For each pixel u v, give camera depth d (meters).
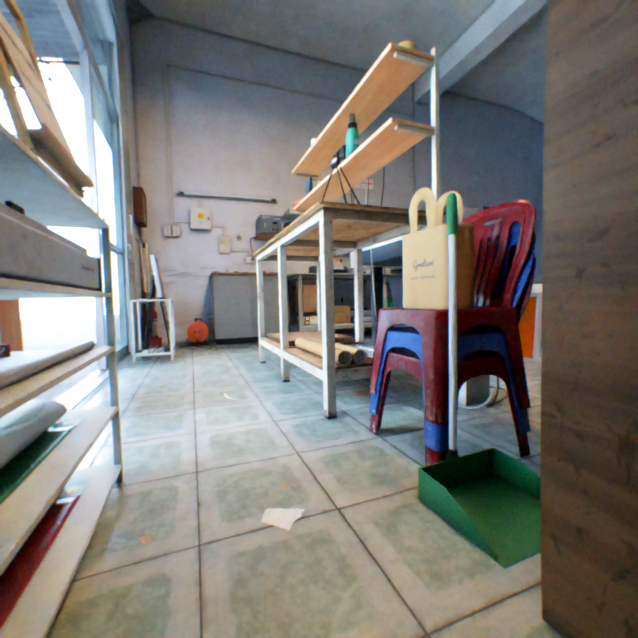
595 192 0.394
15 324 1.546
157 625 0.484
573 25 0.412
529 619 0.483
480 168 5.493
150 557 0.611
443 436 0.856
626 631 0.389
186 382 1.980
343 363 1.373
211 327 4.073
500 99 5.434
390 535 0.653
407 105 4.944
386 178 4.863
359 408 1.437
